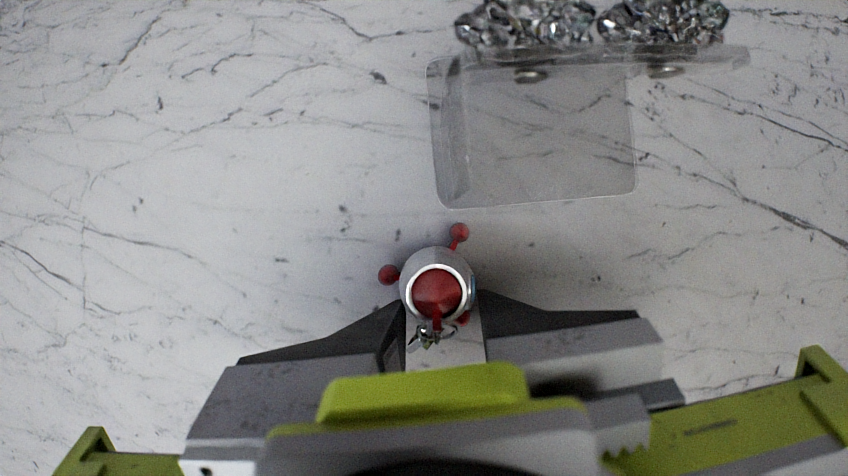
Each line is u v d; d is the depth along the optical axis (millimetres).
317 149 203
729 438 88
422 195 204
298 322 208
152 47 201
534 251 205
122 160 204
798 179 202
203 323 208
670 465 86
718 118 201
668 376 208
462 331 207
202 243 206
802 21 197
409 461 75
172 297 208
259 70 202
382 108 202
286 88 202
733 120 201
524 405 79
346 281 207
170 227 206
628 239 204
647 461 89
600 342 109
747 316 206
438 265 149
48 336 210
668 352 207
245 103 203
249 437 96
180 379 210
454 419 79
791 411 90
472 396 81
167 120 203
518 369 90
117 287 208
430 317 150
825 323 206
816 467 78
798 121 200
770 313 206
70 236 207
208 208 205
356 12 200
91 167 205
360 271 206
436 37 200
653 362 107
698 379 208
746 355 207
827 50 197
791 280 205
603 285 206
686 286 205
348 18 200
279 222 205
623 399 93
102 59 202
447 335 149
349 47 201
